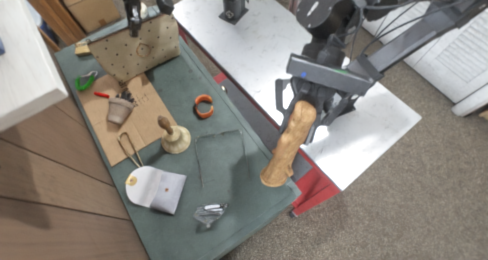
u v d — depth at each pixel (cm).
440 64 160.0
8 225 29.2
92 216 48.1
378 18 42.4
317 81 38.8
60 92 23.3
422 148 156.2
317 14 38.6
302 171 121.4
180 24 98.5
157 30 73.0
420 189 146.6
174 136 67.4
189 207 65.7
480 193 144.4
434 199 144.1
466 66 149.0
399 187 147.6
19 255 28.2
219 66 91.9
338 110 45.9
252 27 95.4
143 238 63.2
